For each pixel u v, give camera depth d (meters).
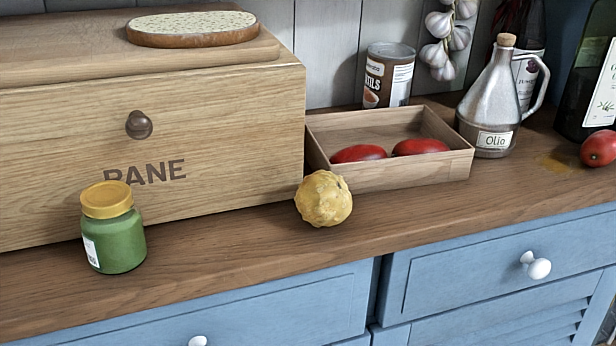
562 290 0.817
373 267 0.664
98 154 0.524
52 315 0.488
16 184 0.511
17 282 0.516
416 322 0.724
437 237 0.625
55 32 0.575
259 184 0.613
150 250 0.562
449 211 0.639
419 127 0.809
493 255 0.701
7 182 0.507
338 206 0.558
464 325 0.770
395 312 0.694
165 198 0.578
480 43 0.934
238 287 0.553
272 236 0.588
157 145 0.542
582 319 0.889
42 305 0.491
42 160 0.508
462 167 0.687
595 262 0.808
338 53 0.845
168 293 0.523
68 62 0.497
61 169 0.519
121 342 0.549
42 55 0.512
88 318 0.504
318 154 0.669
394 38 0.867
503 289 0.757
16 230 0.536
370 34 0.848
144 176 0.555
